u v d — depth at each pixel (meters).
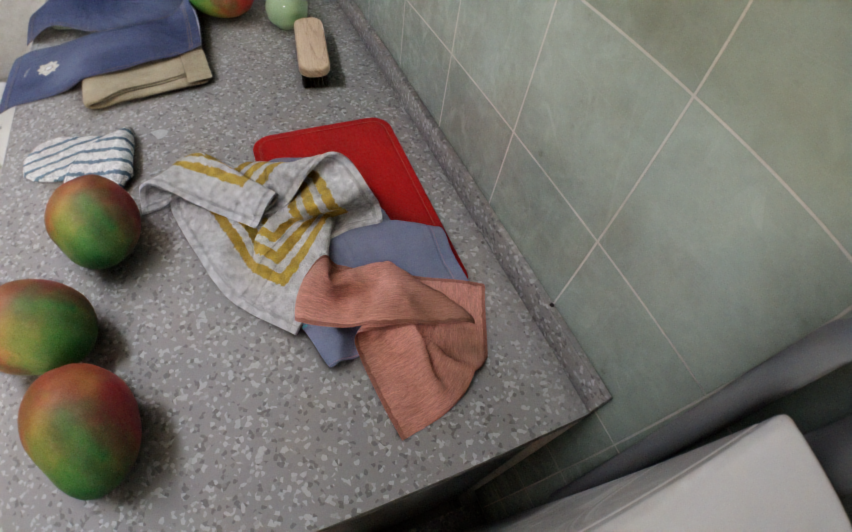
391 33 0.685
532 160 0.442
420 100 0.653
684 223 0.297
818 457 0.200
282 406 0.436
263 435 0.420
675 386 0.343
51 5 0.745
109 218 0.456
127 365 0.444
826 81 0.186
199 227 0.541
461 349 0.484
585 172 0.376
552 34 0.362
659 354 0.351
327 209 0.517
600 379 0.435
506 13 0.410
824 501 0.180
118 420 0.354
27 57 0.725
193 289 0.499
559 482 0.574
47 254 0.507
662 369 0.352
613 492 0.277
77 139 0.606
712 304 0.292
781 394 0.228
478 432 0.438
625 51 0.299
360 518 0.588
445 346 0.484
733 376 0.288
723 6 0.224
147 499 0.378
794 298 0.235
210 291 0.499
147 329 0.468
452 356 0.477
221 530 0.372
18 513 0.355
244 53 0.758
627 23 0.290
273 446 0.415
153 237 0.533
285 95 0.699
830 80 0.184
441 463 0.419
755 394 0.239
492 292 0.528
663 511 0.177
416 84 0.653
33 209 0.542
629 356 0.387
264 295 0.489
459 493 1.062
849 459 0.181
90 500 0.372
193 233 0.536
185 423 0.419
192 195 0.546
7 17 1.767
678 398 0.343
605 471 0.408
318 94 0.706
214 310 0.487
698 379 0.319
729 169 0.254
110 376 0.380
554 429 0.445
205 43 0.769
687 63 0.258
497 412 0.450
